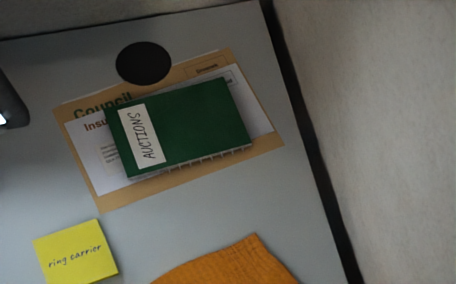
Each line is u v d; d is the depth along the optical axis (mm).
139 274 885
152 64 983
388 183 706
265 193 923
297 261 894
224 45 997
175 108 946
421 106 575
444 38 506
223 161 936
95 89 971
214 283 881
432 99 550
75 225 898
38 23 979
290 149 945
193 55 991
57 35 998
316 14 823
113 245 897
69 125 950
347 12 708
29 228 903
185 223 908
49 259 882
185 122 940
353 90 748
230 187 925
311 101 948
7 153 937
